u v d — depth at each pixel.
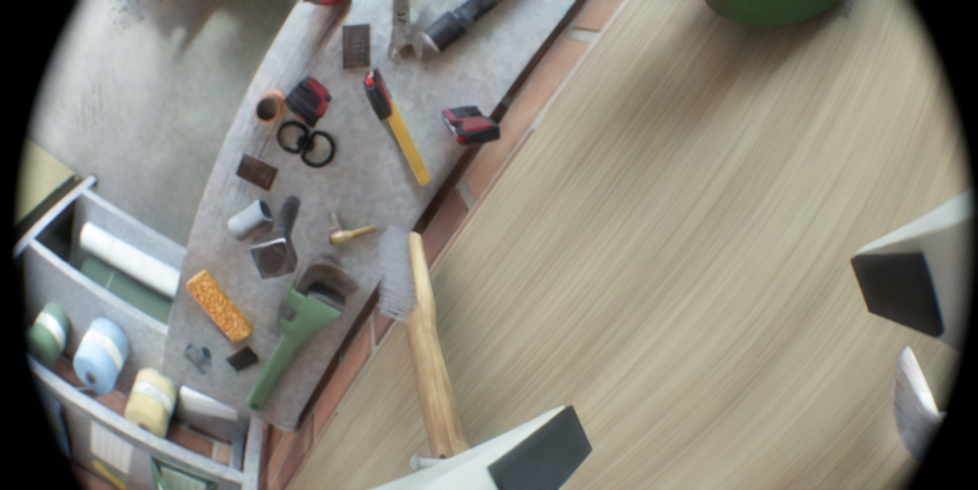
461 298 0.351
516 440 0.068
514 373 0.257
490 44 0.482
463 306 0.343
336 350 0.632
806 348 0.124
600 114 0.302
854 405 0.098
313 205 0.519
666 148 0.232
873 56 0.127
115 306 0.831
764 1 0.162
